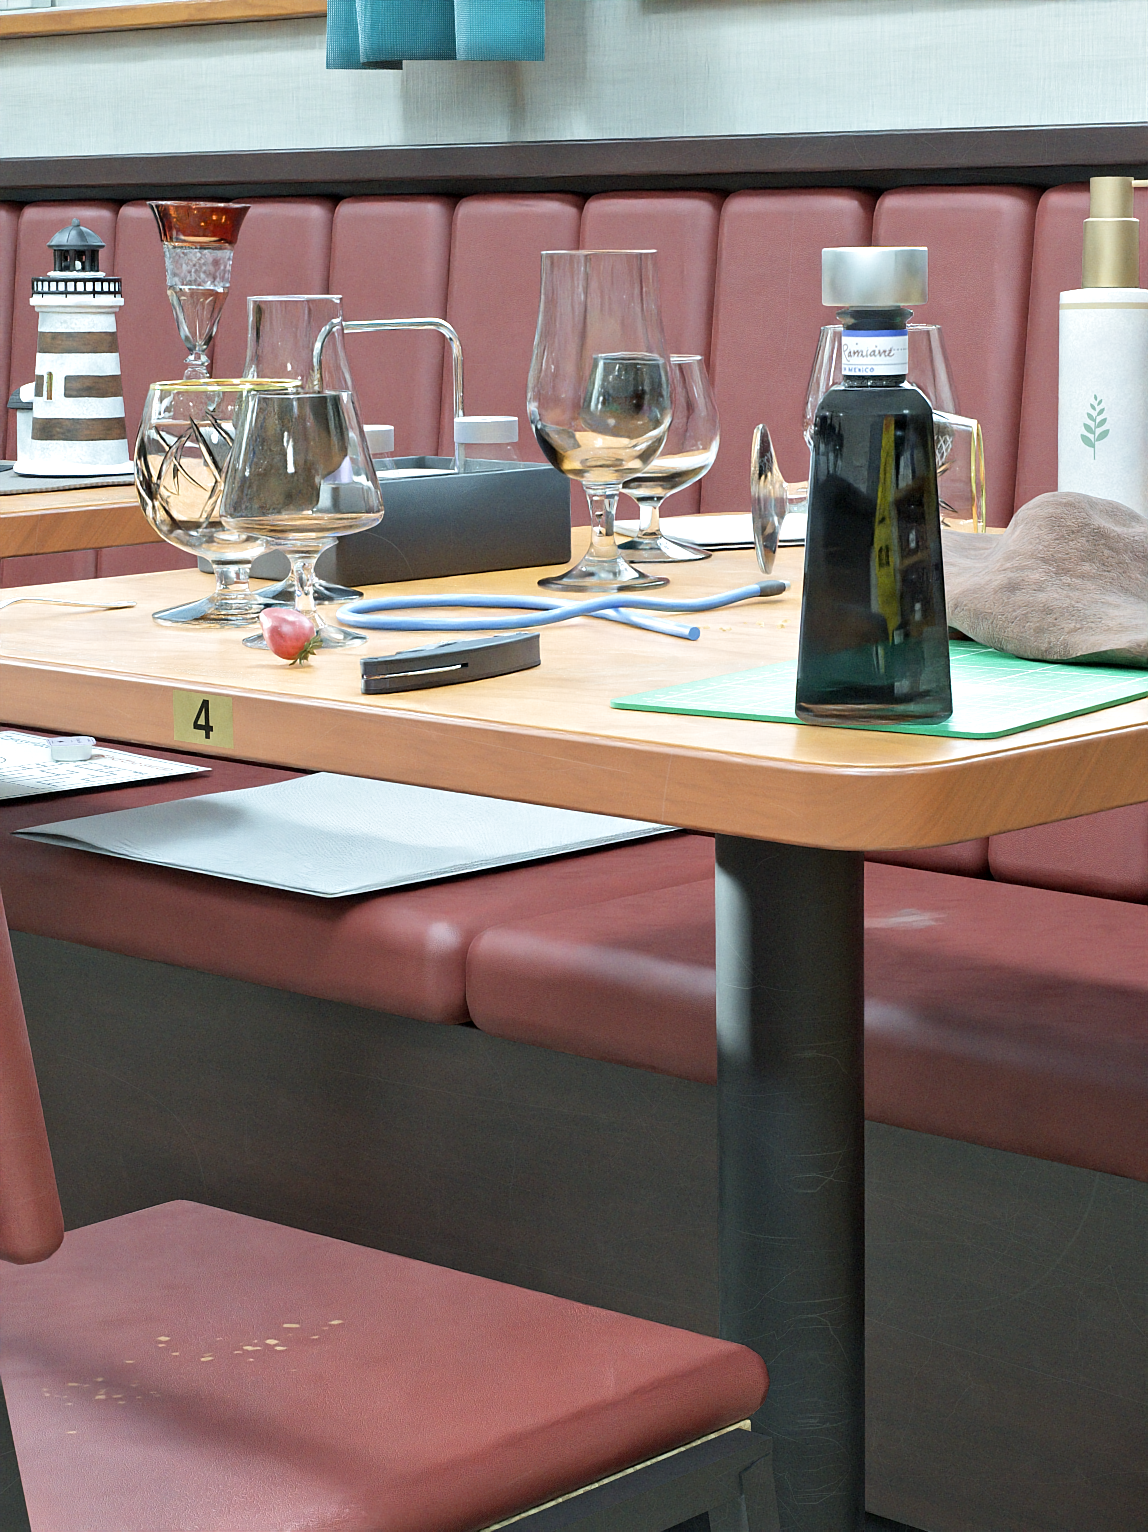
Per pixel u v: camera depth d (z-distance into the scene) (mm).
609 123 3003
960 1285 2228
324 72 3249
